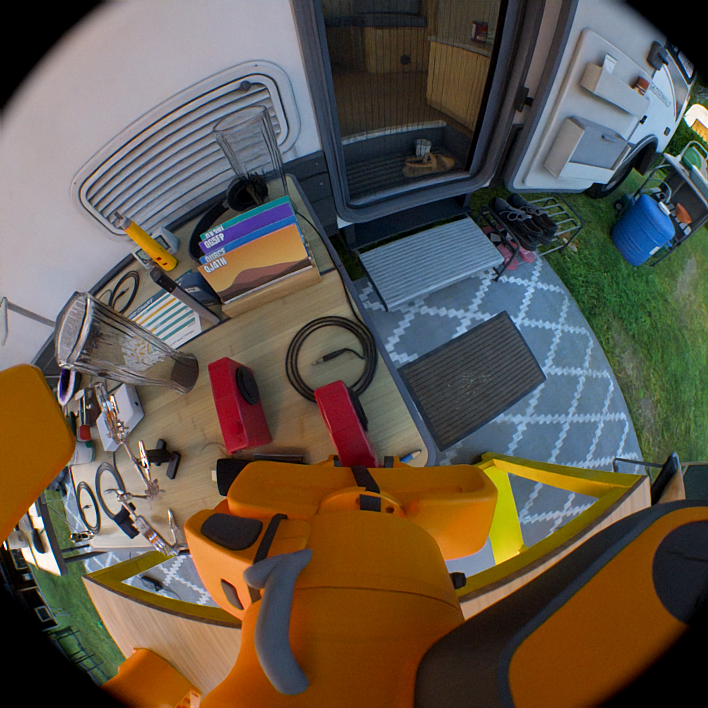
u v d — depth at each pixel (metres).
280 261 0.313
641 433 0.794
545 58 0.277
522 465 0.560
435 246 0.911
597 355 0.952
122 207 0.331
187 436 0.299
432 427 0.927
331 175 0.553
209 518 0.089
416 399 0.965
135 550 0.232
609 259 1.118
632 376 0.897
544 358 0.977
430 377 0.985
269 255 0.299
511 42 0.266
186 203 0.427
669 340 0.923
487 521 0.126
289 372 0.320
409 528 0.091
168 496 0.270
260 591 0.058
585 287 1.078
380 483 0.169
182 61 0.163
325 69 0.317
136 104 0.182
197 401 0.314
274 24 0.173
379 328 1.067
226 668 0.133
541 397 0.926
